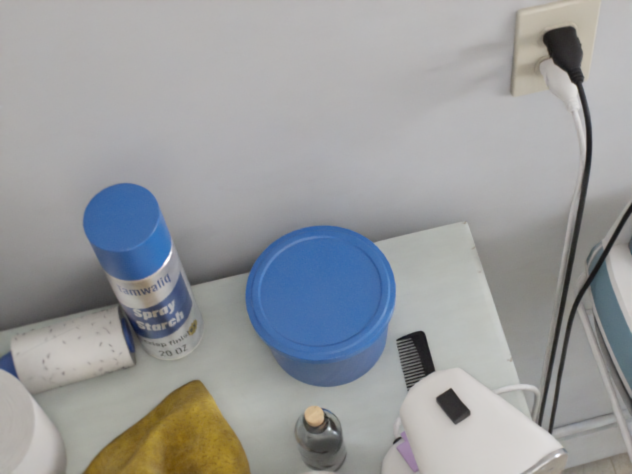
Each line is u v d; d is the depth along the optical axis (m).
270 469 1.070
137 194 0.965
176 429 1.058
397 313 1.141
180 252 1.142
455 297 1.148
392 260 1.168
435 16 0.942
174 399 1.089
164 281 1.006
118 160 0.995
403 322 1.136
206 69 0.926
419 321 1.137
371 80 0.992
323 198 1.126
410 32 0.951
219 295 1.154
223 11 0.875
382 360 1.118
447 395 0.811
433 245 1.175
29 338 1.078
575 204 1.064
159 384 1.112
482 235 1.265
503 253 1.312
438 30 0.958
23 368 1.067
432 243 1.176
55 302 1.161
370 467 1.069
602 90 1.090
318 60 0.952
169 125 0.973
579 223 1.079
